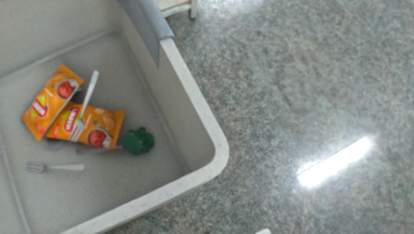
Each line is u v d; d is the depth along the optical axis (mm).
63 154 793
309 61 1629
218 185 1392
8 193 722
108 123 780
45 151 793
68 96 780
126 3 722
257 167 1427
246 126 1491
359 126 1516
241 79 1574
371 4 1802
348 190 1403
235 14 1709
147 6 626
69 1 772
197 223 1332
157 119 837
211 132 547
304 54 1643
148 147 799
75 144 804
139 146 793
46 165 781
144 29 674
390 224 1351
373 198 1393
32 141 800
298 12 1739
